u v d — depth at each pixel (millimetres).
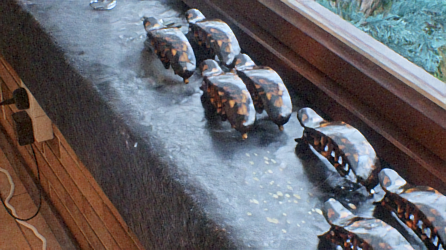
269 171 983
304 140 1001
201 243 941
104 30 1300
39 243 2136
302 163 996
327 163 994
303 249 870
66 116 1298
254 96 1067
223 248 893
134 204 1115
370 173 934
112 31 1296
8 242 2143
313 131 986
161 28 1189
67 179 1961
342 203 931
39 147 2128
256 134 1049
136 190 1095
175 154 1018
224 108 1033
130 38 1275
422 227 845
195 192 955
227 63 1164
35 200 2250
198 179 975
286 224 904
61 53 1251
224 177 977
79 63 1214
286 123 1068
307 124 994
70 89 1243
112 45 1258
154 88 1150
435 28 3400
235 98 1038
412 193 862
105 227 1788
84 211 1909
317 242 879
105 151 1172
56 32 1299
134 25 1311
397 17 3123
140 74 1183
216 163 1001
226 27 1187
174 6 1364
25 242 2141
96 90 1153
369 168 935
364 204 929
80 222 1957
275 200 939
